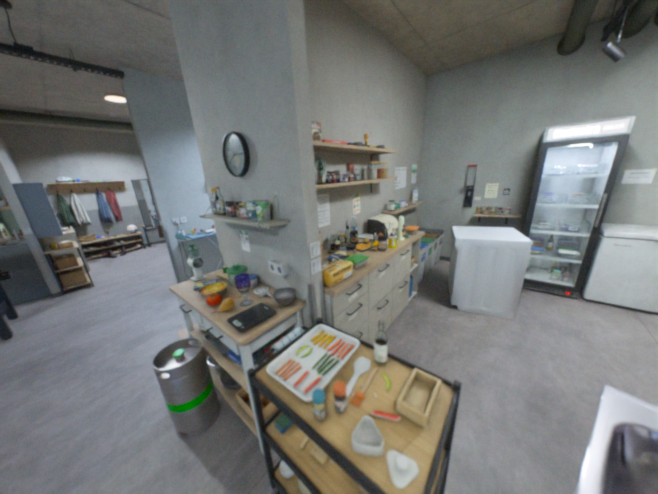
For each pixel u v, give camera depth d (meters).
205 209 3.676
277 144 1.160
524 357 1.930
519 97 2.958
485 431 1.409
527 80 2.873
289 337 1.148
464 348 2.069
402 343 2.178
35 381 2.012
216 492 1.209
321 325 1.184
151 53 2.473
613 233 2.356
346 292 1.542
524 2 2.065
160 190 3.177
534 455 1.277
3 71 2.637
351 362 0.974
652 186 2.488
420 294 3.024
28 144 4.749
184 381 1.361
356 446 0.648
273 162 1.216
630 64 2.375
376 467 0.620
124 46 2.322
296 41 0.971
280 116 1.094
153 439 1.485
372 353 1.015
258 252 1.565
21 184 3.238
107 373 2.048
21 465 1.388
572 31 2.221
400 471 0.604
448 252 4.034
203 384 1.462
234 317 1.201
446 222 3.924
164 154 3.150
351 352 0.989
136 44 2.303
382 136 2.753
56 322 2.921
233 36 1.155
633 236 2.277
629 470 0.624
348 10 1.970
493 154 3.279
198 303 1.404
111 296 3.545
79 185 5.371
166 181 3.215
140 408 1.701
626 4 1.656
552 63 2.707
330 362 0.965
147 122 2.960
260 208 1.233
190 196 3.479
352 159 2.347
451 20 2.249
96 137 5.478
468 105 3.312
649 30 2.257
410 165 3.566
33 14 1.840
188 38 1.418
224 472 1.291
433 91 3.540
